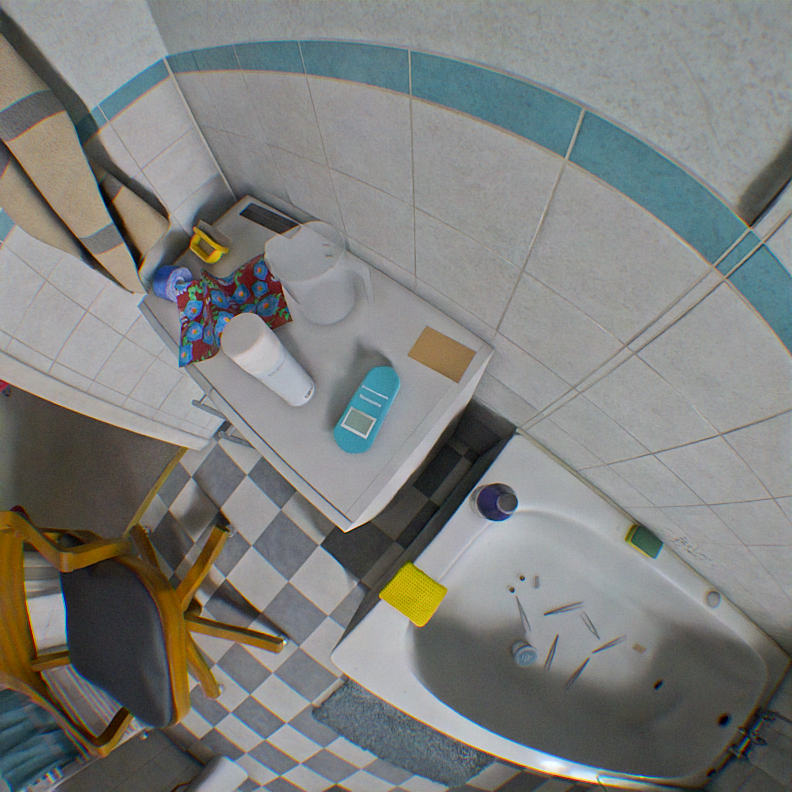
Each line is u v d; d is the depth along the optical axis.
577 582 1.009
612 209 0.220
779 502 0.263
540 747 0.540
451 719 0.569
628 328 0.310
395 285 0.587
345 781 0.854
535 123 0.200
